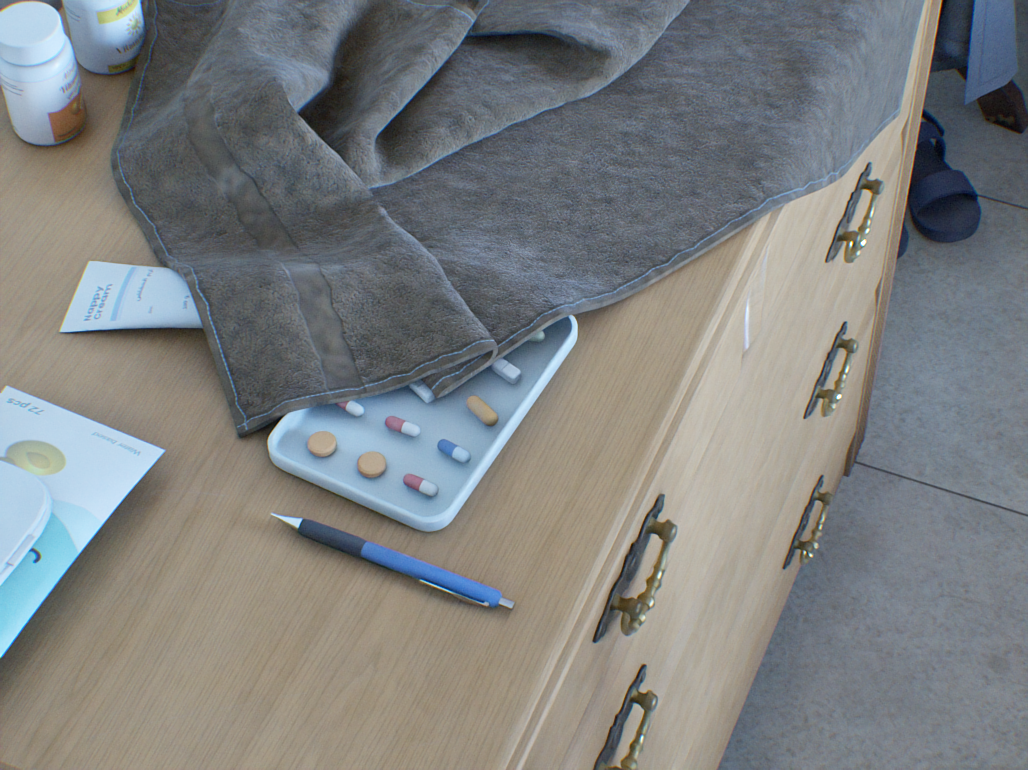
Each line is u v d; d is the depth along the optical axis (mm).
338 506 1217
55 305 1313
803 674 2194
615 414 1255
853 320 1979
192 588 1184
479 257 1315
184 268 1282
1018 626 2226
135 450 1217
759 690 2183
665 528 1331
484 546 1198
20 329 1301
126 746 1124
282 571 1190
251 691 1143
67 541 1173
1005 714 2163
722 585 1711
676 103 1408
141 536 1206
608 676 1396
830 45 1439
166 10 1461
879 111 1529
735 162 1374
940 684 2185
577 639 1168
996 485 2337
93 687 1146
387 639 1162
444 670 1149
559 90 1401
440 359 1255
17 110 1375
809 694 2180
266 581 1186
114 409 1262
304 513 1214
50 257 1337
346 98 1414
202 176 1343
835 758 2134
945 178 2557
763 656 2208
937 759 2132
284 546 1200
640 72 1426
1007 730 2151
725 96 1411
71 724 1132
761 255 1340
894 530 2303
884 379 2431
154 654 1158
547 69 1419
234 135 1331
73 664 1155
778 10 1463
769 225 1353
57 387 1273
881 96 1521
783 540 1977
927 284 2518
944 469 2352
